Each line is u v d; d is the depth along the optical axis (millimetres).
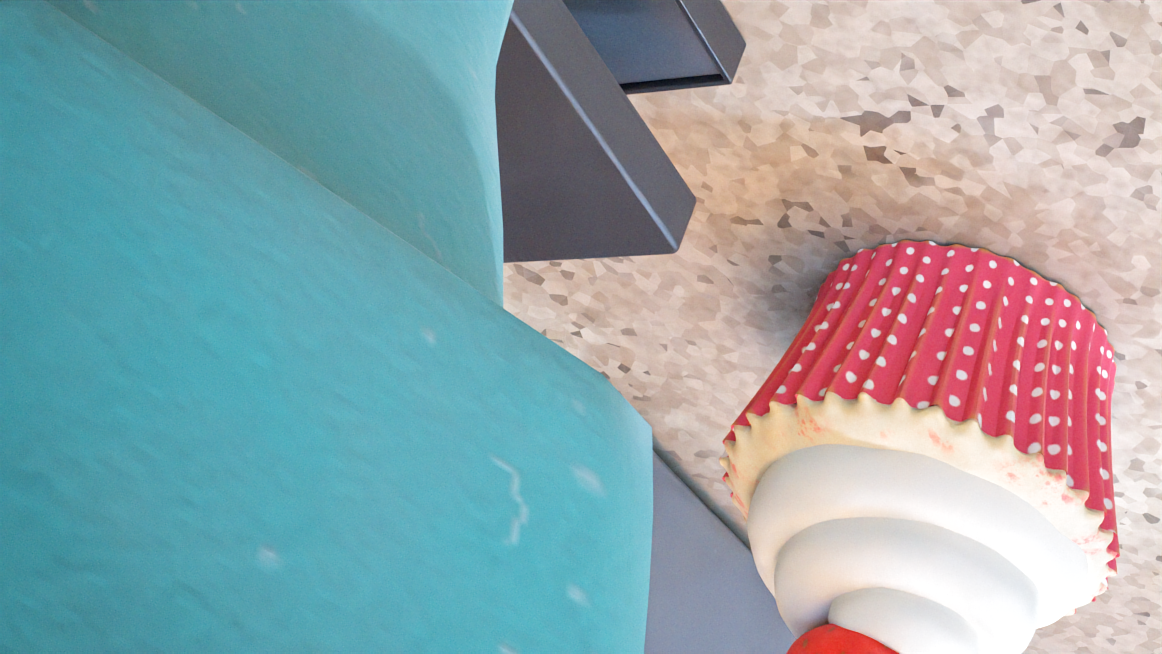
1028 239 349
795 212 362
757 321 393
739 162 356
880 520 334
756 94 340
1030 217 345
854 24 320
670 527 437
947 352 339
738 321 395
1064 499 334
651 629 427
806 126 343
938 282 351
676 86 330
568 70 286
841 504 335
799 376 346
